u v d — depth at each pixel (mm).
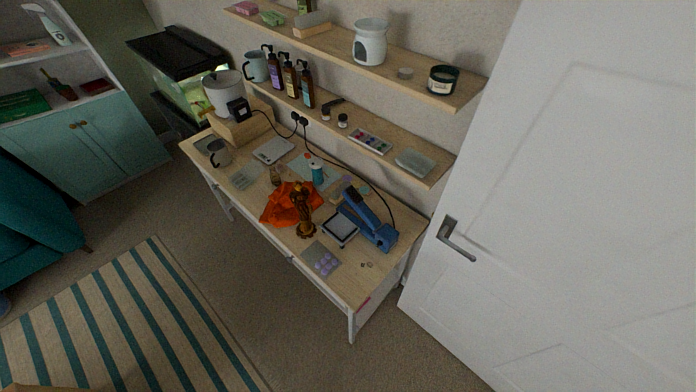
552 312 839
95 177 2155
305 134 1502
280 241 1141
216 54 1543
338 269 1063
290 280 1822
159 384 1465
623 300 664
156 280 1818
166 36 1733
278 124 1651
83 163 2055
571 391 1008
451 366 1514
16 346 1598
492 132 635
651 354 709
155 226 2090
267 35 1265
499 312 1023
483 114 625
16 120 1754
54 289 1794
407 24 783
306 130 1525
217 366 1510
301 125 1531
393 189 1289
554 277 758
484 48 685
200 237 2029
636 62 426
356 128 1022
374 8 824
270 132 1602
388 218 1216
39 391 1190
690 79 405
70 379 1493
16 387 1120
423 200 1186
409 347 1571
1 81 1805
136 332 1622
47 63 1891
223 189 1432
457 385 1461
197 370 1499
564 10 443
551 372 1022
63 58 1928
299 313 1688
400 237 1154
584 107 496
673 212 507
